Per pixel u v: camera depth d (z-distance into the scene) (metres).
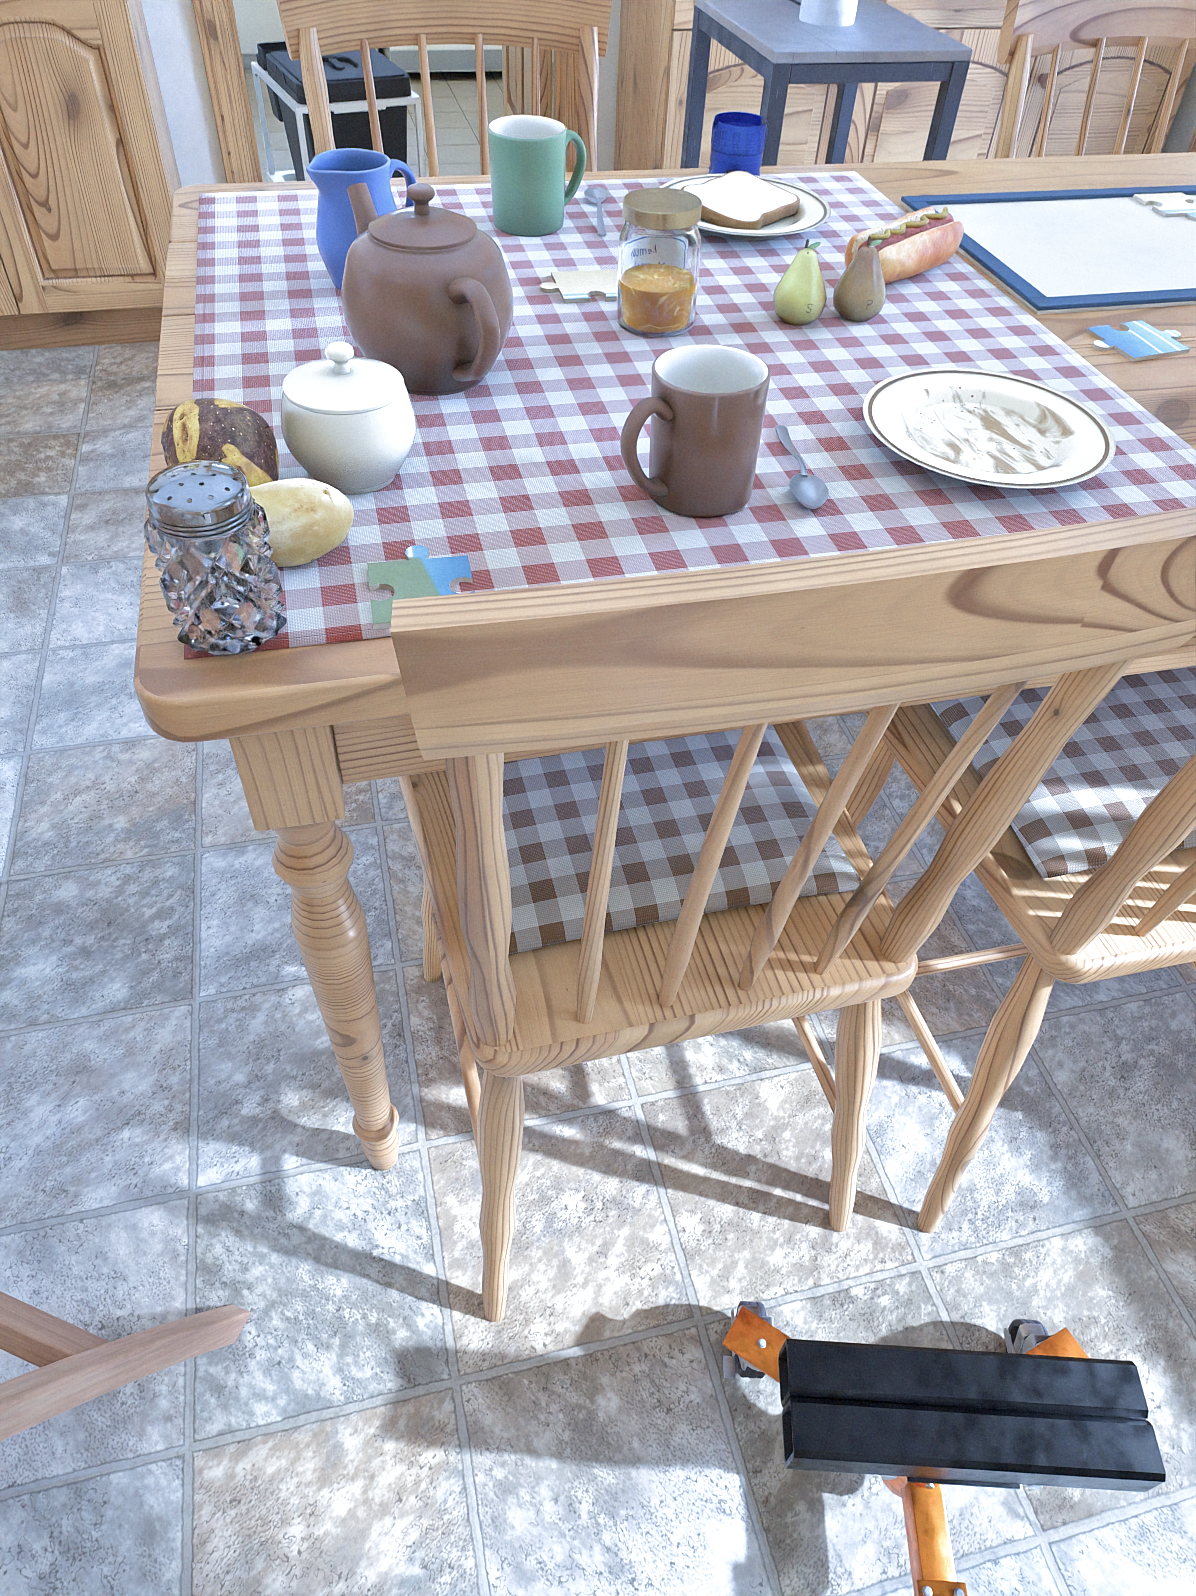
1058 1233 1.194
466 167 3.639
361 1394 1.055
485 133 1.454
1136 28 1.541
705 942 0.890
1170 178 1.398
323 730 0.707
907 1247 1.176
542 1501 0.999
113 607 1.899
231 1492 0.994
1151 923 0.895
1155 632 0.554
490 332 0.812
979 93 2.524
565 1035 0.824
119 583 1.948
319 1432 1.030
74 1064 1.286
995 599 0.488
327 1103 1.265
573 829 0.924
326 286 1.043
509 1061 0.810
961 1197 1.218
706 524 0.777
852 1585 0.965
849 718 1.776
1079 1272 1.166
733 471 0.756
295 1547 0.967
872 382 0.947
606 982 0.859
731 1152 1.244
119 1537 0.967
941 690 0.527
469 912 0.647
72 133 2.267
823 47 1.652
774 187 1.220
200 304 1.001
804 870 0.702
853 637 0.480
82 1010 1.337
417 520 0.765
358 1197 1.189
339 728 0.736
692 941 0.754
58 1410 0.799
